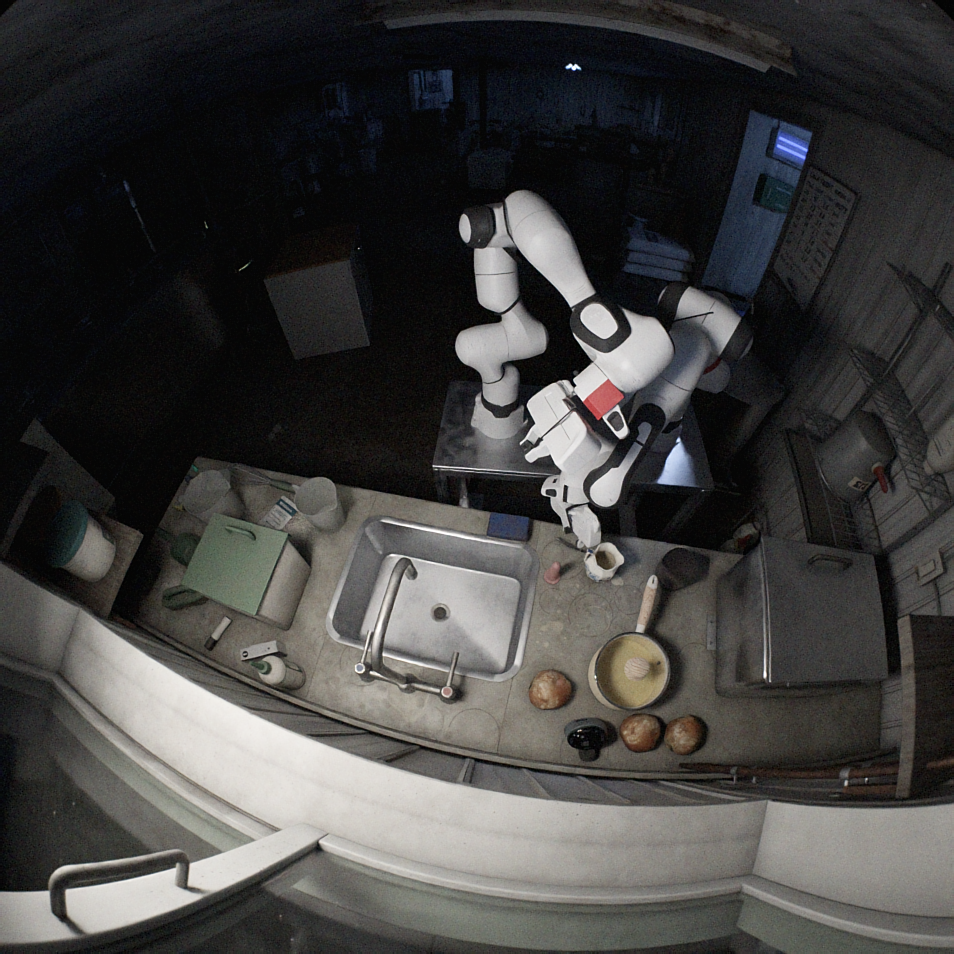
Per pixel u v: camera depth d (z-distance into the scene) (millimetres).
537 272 3604
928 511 689
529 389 1421
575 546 1097
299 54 1290
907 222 659
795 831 262
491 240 784
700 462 1240
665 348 567
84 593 614
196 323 2155
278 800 379
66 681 416
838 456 1011
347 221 4657
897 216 704
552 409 694
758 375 1596
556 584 1050
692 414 1356
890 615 832
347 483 2319
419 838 363
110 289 1847
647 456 1255
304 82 4402
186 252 1982
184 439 2572
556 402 695
